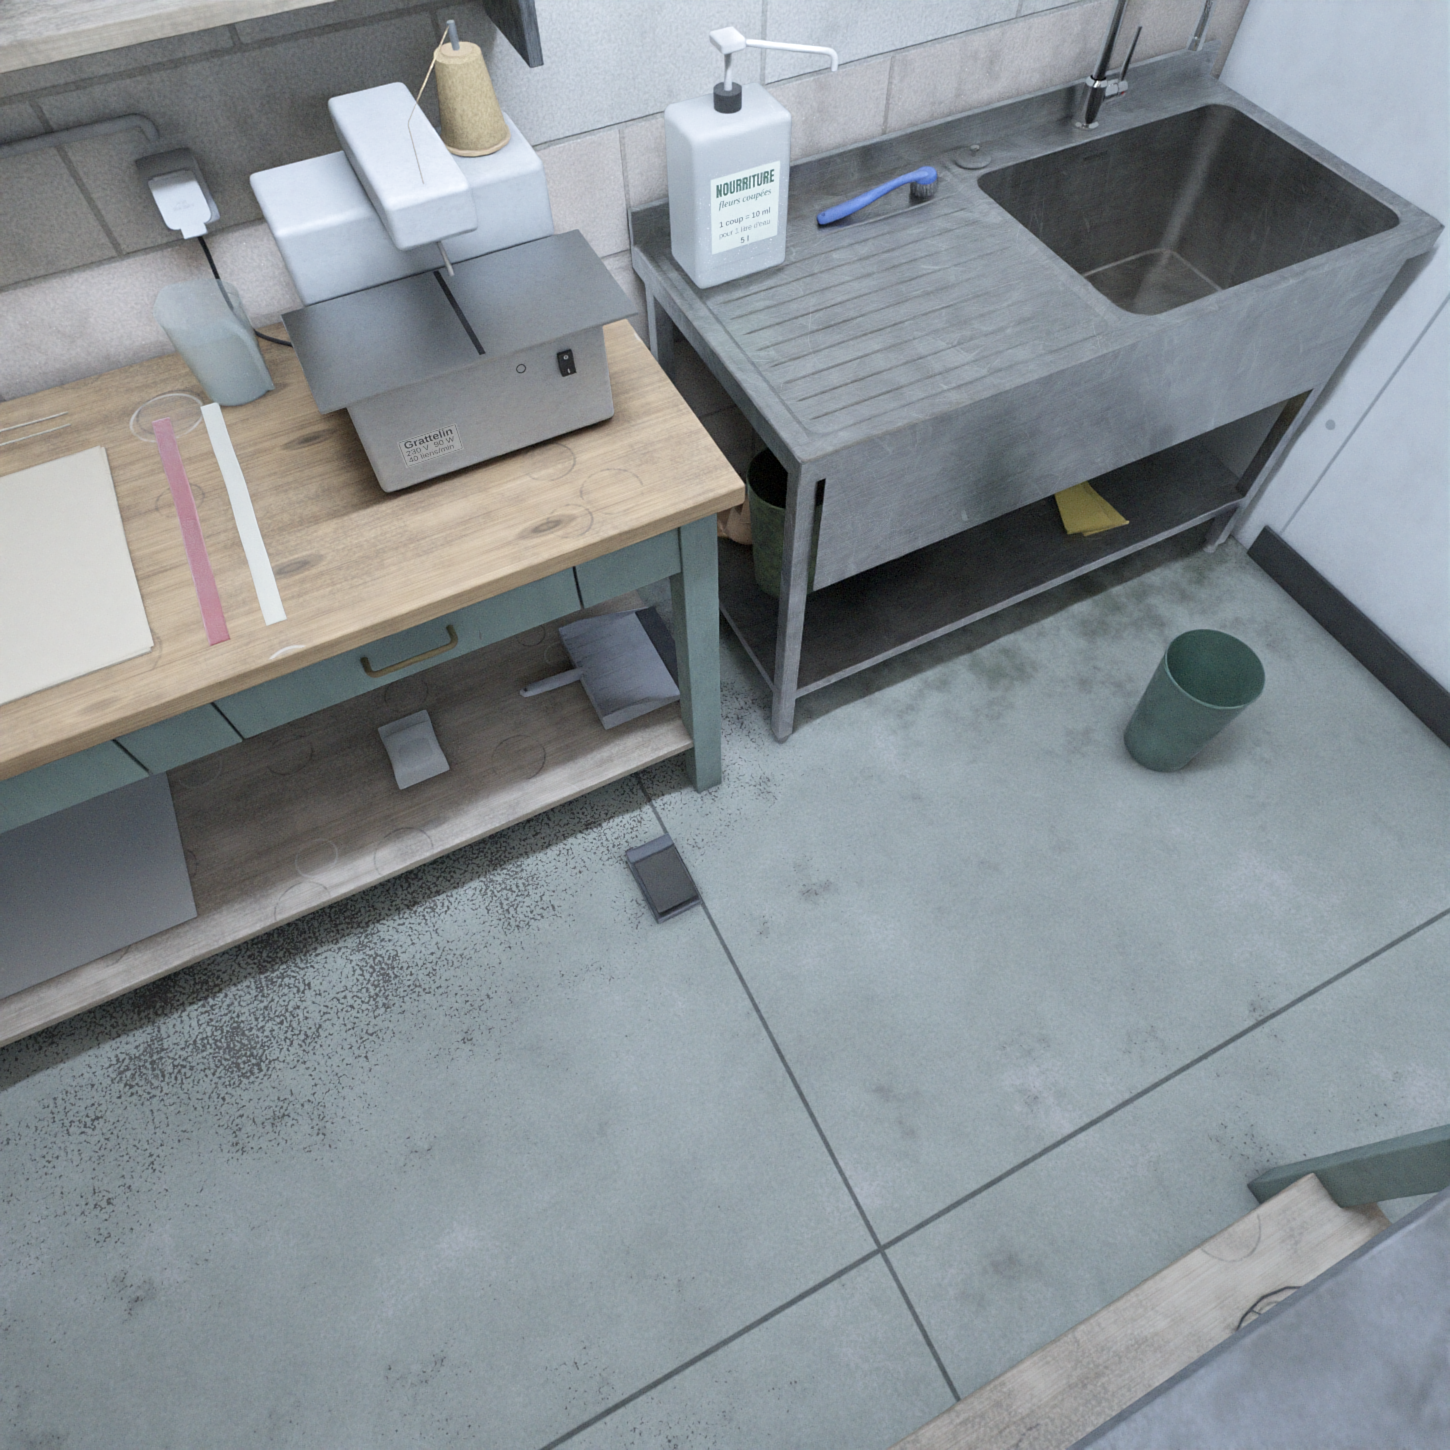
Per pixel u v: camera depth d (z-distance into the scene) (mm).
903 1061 1771
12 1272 1606
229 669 1151
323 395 1100
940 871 1967
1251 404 1867
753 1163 1682
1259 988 1835
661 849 1957
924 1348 1537
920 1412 1493
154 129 1229
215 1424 1494
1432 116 1673
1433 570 1993
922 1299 1573
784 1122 1717
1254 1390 769
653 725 1901
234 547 1254
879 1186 1661
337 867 1748
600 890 1953
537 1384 1517
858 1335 1547
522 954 1884
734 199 1490
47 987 1637
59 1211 1654
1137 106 1895
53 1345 1551
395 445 1226
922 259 1648
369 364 1128
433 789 1831
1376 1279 808
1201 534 2443
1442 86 1642
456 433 1254
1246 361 1733
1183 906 1922
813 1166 1679
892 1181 1665
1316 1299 801
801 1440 1477
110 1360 1540
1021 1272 1591
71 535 1262
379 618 1190
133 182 1277
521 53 1231
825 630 2045
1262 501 2313
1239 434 2298
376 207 1099
